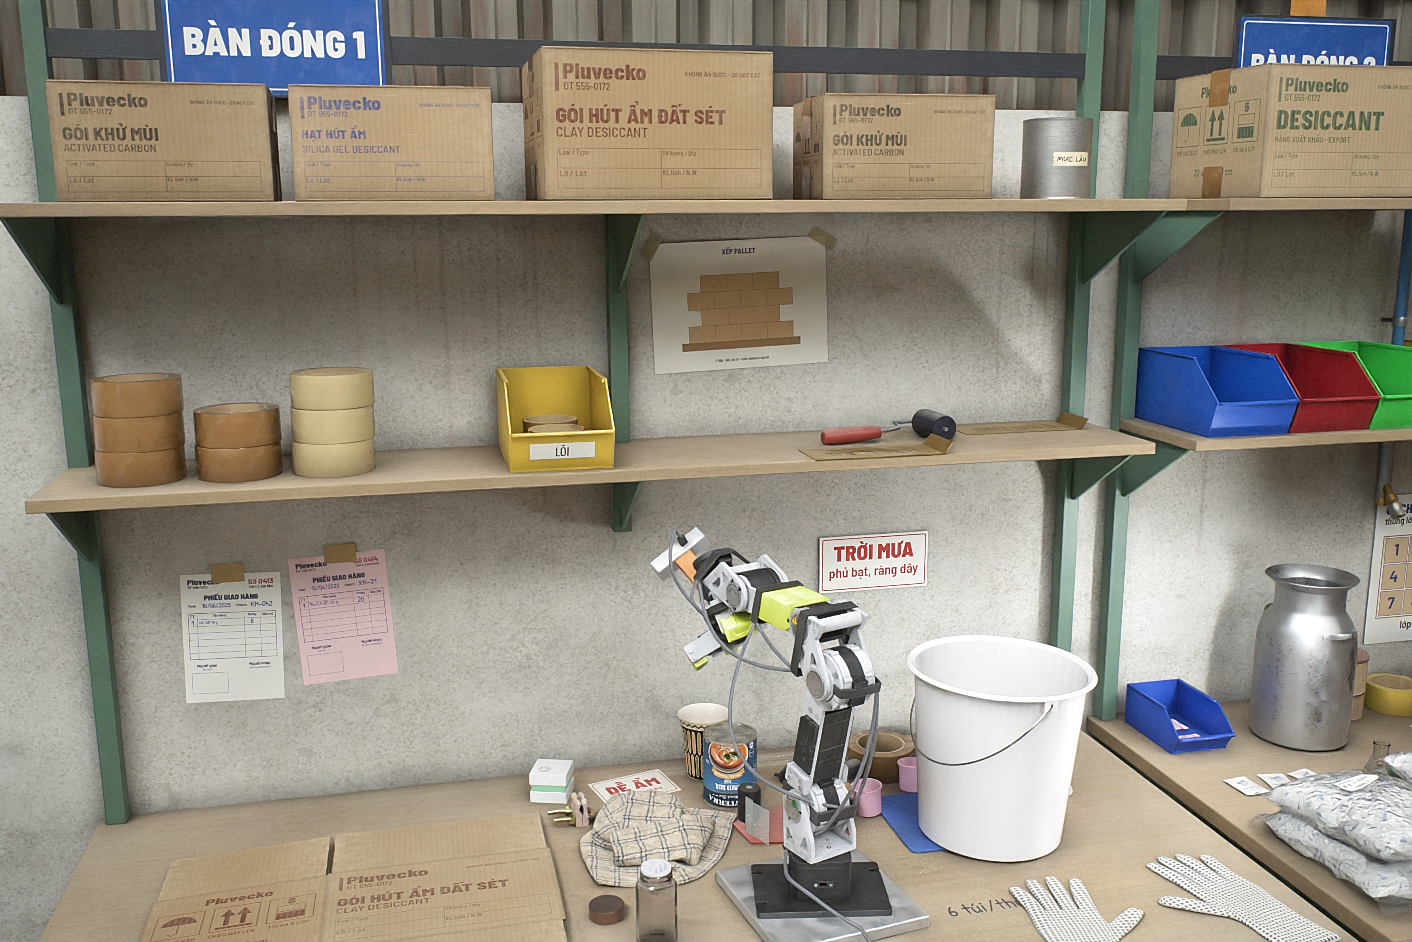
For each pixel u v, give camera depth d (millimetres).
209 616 1980
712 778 2012
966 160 1849
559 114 1678
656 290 2043
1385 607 2491
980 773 1809
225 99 1615
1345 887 1772
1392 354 2258
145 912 1726
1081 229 2155
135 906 1741
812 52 1997
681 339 2068
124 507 1674
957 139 1840
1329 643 2171
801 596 1697
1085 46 2102
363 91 1648
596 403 1956
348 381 1765
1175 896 1751
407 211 1646
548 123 1677
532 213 1683
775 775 2108
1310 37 2184
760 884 1738
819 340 2122
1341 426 2106
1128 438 2051
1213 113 2027
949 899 1747
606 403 1853
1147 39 2117
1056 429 2134
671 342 2065
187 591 1965
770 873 1767
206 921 1682
